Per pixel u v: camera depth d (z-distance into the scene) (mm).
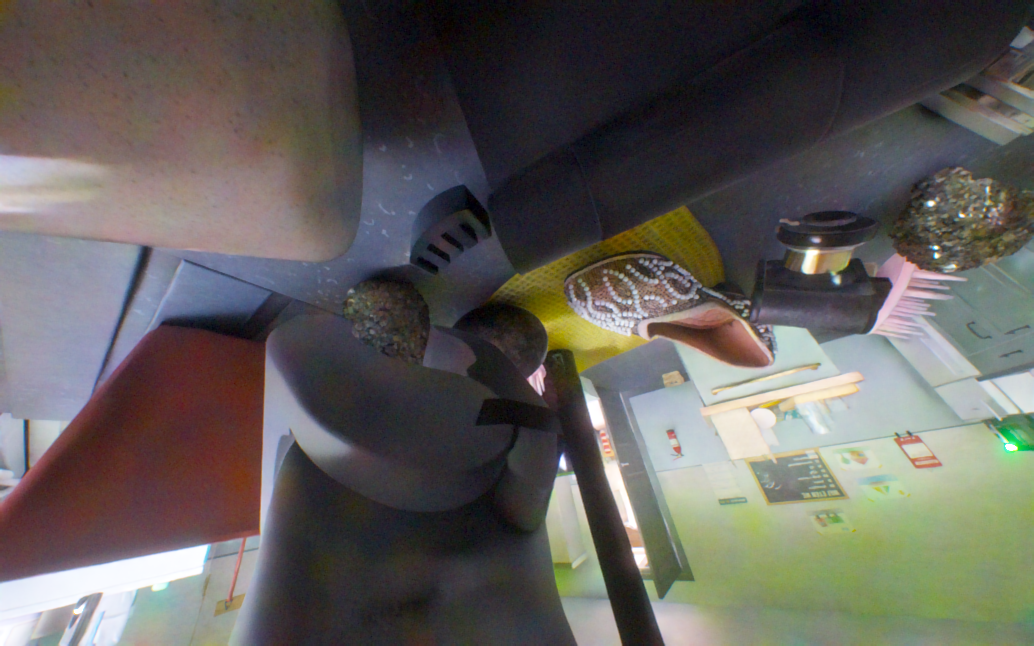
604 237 77
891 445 2917
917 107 153
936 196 189
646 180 65
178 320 213
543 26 75
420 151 135
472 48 81
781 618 2851
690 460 3847
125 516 151
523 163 80
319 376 70
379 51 103
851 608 2753
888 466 2887
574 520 4336
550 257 81
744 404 1557
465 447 61
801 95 54
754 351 292
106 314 197
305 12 58
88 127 51
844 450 3086
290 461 60
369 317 180
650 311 210
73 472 148
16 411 299
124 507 152
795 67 54
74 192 58
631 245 213
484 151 83
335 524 50
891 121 158
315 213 73
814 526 3045
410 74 110
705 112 59
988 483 2543
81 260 158
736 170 64
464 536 54
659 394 4322
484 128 82
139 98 51
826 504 3044
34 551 129
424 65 108
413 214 164
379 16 96
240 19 51
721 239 225
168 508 164
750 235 225
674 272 208
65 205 60
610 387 4269
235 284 190
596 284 205
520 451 64
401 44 103
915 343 2548
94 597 462
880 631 2445
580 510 4462
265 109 56
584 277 208
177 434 181
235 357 227
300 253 83
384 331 181
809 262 197
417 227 158
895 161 182
